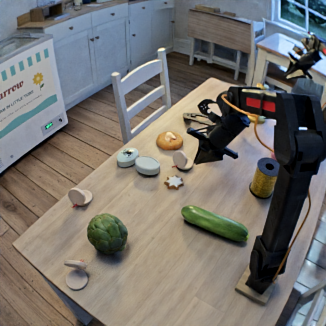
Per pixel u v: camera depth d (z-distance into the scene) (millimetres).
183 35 3257
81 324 1284
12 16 1827
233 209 816
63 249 733
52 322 1280
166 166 936
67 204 835
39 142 2119
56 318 1297
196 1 2788
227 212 809
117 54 2644
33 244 741
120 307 628
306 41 816
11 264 1497
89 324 1286
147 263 707
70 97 2427
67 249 733
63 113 2189
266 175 774
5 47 1666
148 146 1004
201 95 1245
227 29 2538
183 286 663
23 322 1263
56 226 782
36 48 1653
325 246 1534
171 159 959
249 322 589
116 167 936
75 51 2200
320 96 2527
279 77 2081
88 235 682
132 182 891
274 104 452
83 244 744
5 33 1894
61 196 1842
